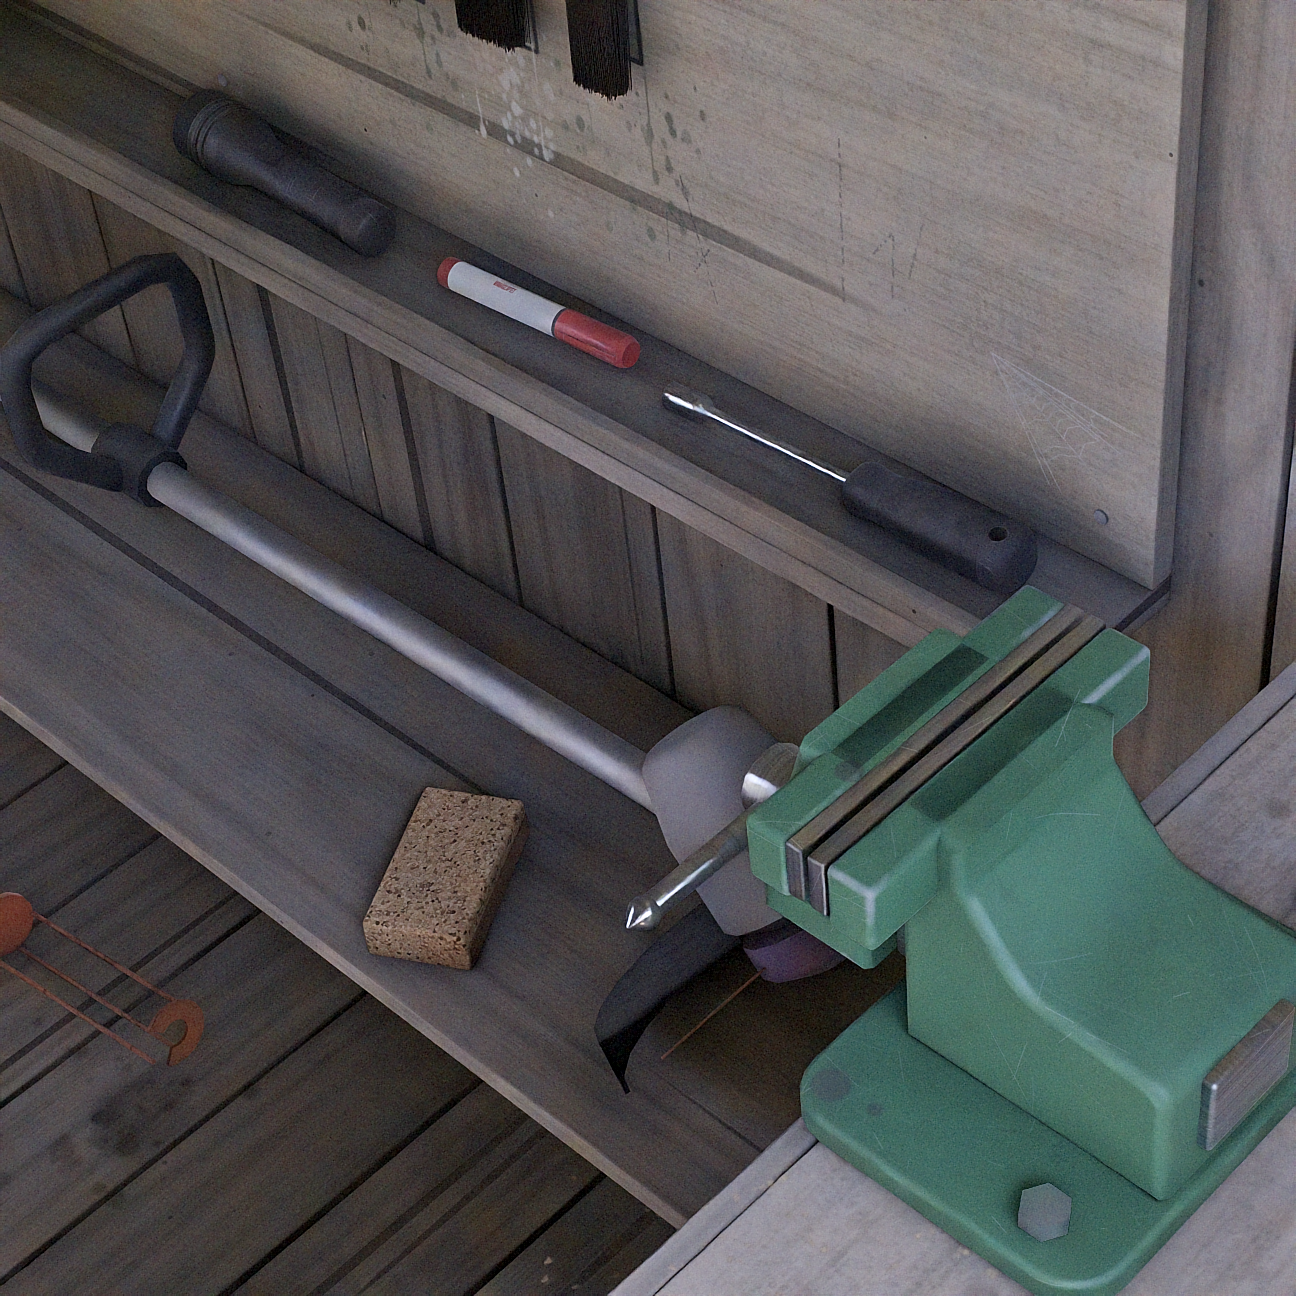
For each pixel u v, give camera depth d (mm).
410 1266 1931
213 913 2205
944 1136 862
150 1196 1996
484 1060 1429
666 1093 1402
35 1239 1977
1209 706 1262
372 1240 1950
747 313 1322
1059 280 1145
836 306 1267
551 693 1636
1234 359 1123
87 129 1601
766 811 824
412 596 1715
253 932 2185
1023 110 1104
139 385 1913
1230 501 1173
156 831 2281
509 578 1698
